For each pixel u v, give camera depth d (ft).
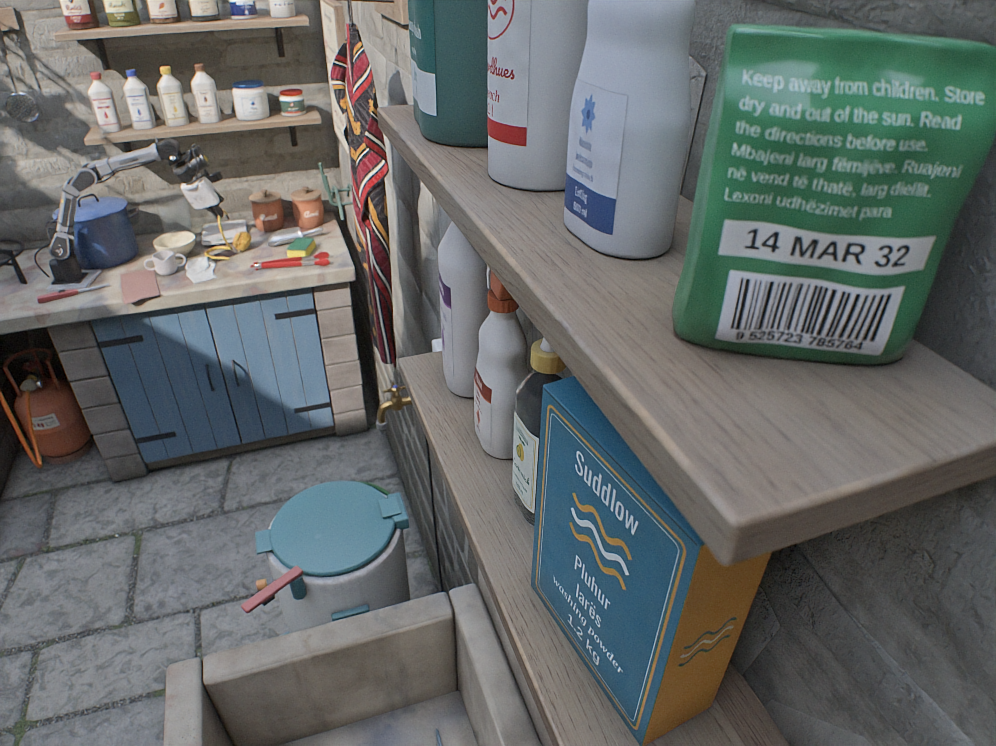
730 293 0.952
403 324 6.151
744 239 0.913
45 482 8.392
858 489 0.784
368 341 9.478
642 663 1.474
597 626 1.640
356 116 4.074
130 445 8.186
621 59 1.136
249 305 7.733
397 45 4.314
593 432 1.427
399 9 3.875
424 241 4.611
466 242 2.450
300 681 3.731
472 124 1.911
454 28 1.773
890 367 0.997
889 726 1.266
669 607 1.311
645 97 1.138
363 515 5.336
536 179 1.615
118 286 7.326
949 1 0.899
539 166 1.596
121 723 5.810
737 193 0.880
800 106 0.800
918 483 0.829
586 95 1.236
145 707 5.948
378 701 4.104
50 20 7.007
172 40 7.527
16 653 6.363
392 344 4.953
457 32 1.776
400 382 7.023
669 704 1.517
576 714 1.662
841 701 1.391
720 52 1.396
